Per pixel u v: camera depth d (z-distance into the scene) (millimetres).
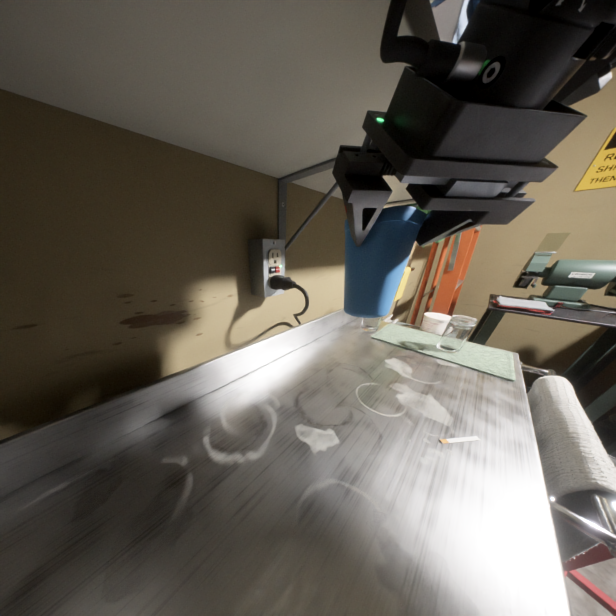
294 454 255
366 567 164
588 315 782
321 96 164
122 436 280
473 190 116
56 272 213
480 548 175
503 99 87
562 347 1201
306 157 273
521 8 72
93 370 270
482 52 82
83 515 197
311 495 213
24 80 148
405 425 297
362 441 272
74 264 220
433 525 189
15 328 208
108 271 242
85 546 176
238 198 319
